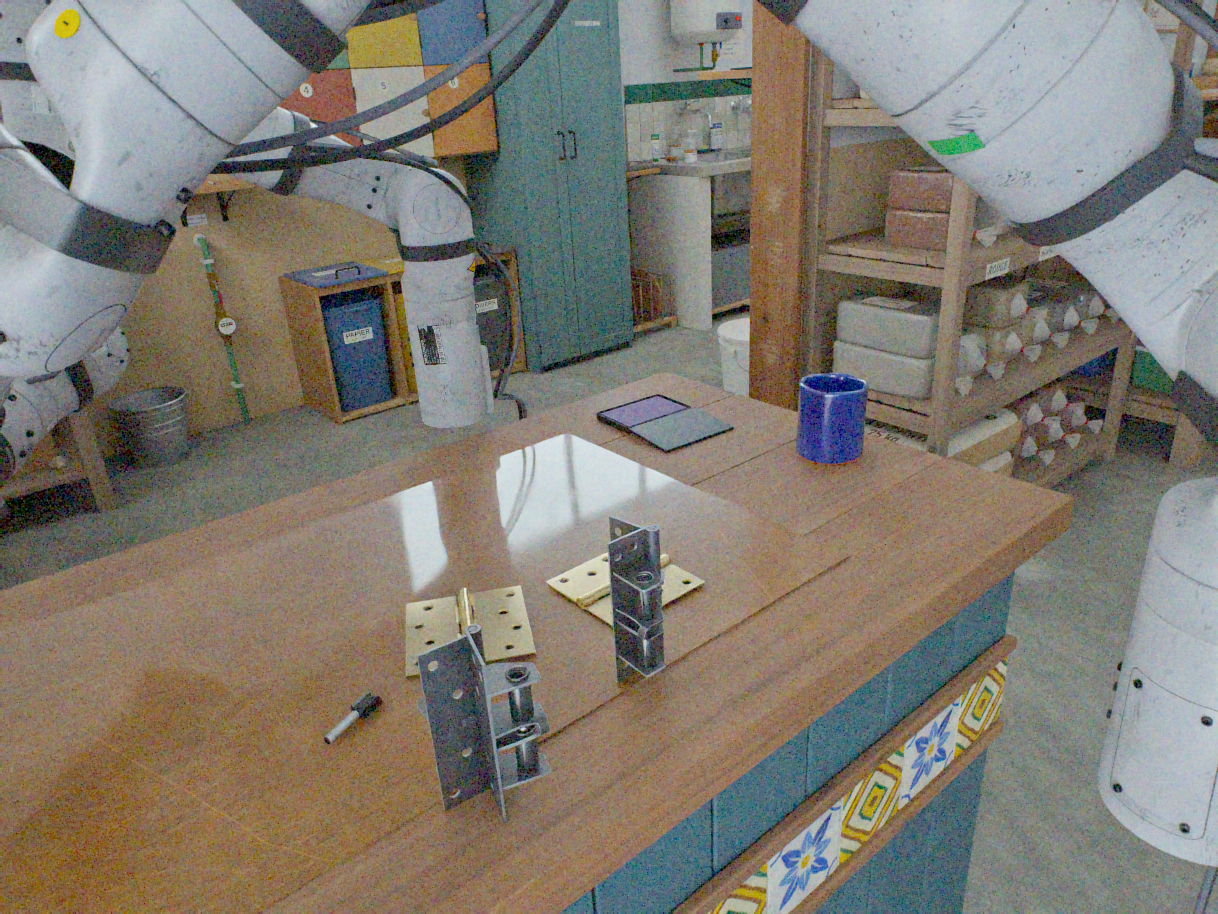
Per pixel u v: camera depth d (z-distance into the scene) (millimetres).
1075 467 2813
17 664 708
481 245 1167
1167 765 469
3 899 497
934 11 324
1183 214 397
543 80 3766
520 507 921
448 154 3740
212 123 307
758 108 2215
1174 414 2912
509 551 835
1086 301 2733
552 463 1022
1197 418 415
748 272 5030
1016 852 1545
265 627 738
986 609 912
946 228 2110
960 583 756
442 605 746
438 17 3545
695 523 867
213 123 308
